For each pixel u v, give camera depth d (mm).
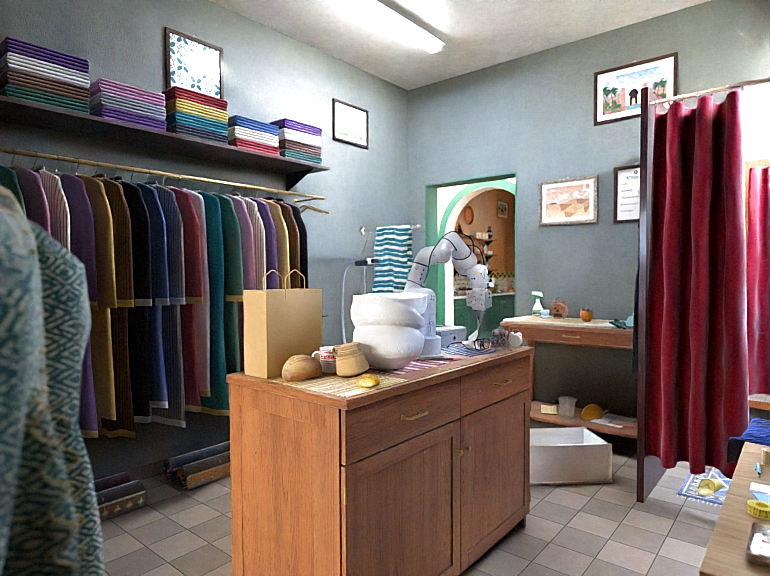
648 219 2682
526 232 4263
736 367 2405
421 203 4948
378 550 1586
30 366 448
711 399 2585
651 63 3613
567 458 2960
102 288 2406
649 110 2660
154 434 3106
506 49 4106
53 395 635
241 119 3146
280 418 1635
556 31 3805
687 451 2655
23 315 446
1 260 449
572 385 4051
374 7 3322
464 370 1916
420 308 1836
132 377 2586
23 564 482
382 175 4730
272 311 1736
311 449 1542
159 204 2600
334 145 4245
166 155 3136
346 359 1701
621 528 2440
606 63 3816
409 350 1805
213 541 2344
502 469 2234
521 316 4313
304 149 3548
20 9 2545
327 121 4179
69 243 2249
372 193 4626
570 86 3993
